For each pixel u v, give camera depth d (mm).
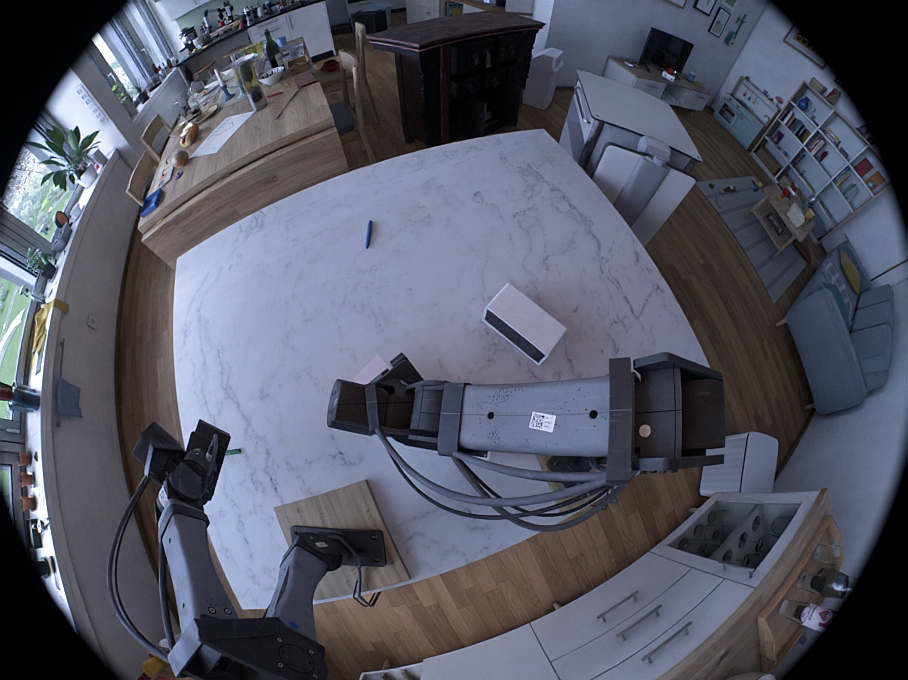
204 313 671
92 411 983
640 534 1128
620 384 198
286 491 548
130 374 1333
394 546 510
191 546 200
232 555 488
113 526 801
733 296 1538
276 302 679
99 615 390
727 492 955
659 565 827
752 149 2335
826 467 734
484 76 1316
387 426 344
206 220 946
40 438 515
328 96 2162
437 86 1256
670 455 173
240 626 149
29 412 530
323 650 193
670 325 669
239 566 480
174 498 242
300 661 154
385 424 353
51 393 661
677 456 169
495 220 752
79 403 883
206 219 942
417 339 652
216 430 451
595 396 215
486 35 1083
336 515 525
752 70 1534
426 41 944
